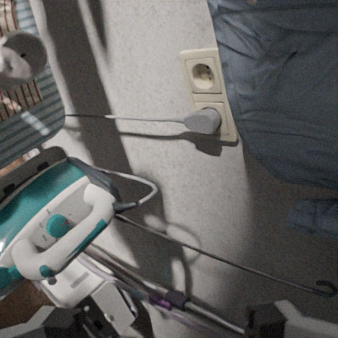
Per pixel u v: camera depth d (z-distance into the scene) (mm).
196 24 400
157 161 636
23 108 410
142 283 734
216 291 780
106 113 665
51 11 596
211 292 802
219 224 613
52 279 336
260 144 322
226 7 260
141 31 471
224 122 453
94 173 443
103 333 1071
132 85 559
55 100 450
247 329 91
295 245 500
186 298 652
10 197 418
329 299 508
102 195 431
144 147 640
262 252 570
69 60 651
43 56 347
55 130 462
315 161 285
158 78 506
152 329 1488
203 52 410
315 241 464
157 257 900
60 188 479
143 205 778
